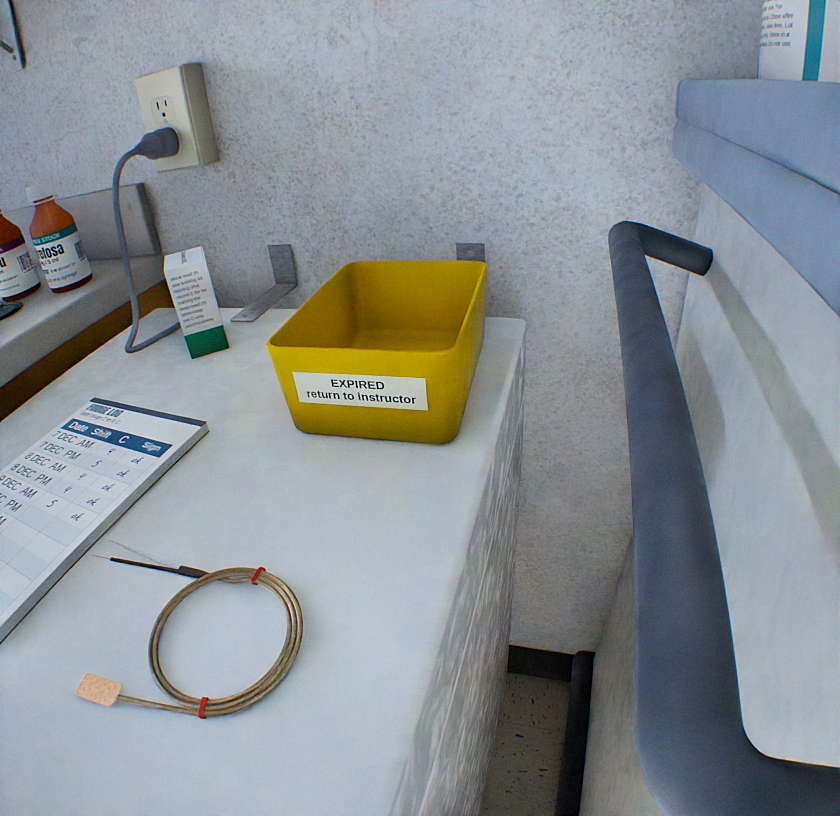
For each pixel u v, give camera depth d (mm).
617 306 269
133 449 355
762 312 262
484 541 349
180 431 370
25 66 531
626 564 671
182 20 466
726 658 98
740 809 73
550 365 611
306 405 349
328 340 421
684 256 375
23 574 257
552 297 561
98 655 224
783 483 217
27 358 473
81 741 186
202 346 485
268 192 572
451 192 522
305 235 594
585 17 389
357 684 214
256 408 405
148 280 637
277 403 409
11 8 478
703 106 288
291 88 493
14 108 573
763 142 187
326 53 463
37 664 217
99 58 509
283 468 341
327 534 290
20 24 494
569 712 794
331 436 367
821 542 173
